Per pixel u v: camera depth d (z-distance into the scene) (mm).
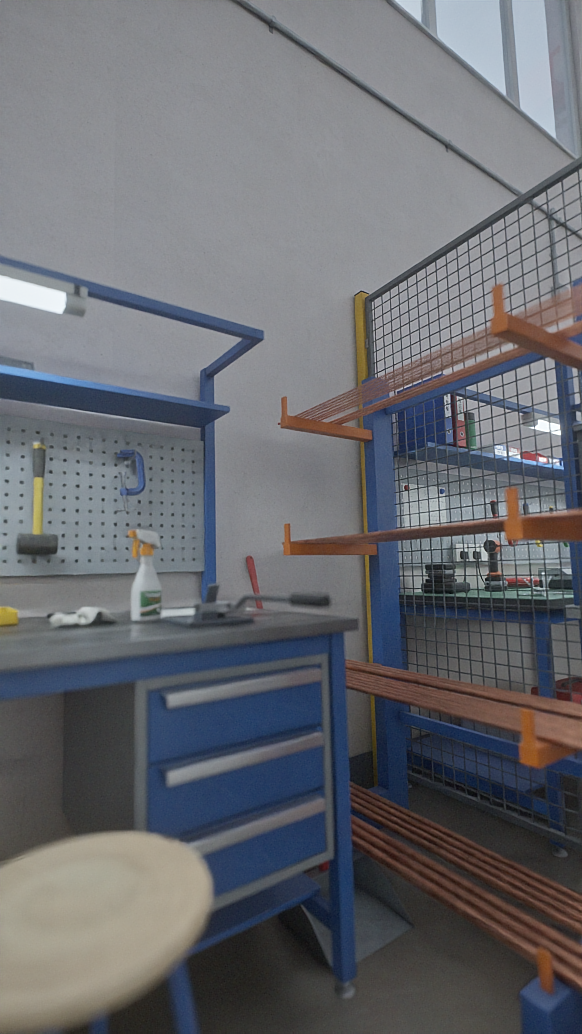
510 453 2648
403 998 1117
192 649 1007
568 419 1668
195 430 1870
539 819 1884
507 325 1104
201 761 975
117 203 1786
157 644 935
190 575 1803
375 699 1959
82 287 1256
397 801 1902
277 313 2137
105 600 1631
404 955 1241
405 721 1923
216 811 1004
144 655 953
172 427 1820
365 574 2272
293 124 2295
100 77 1797
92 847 710
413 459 2462
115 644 893
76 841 727
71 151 1712
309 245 2277
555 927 1323
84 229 1711
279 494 2052
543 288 3435
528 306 3300
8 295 1180
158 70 1931
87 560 1561
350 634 2189
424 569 2494
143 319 1798
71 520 1546
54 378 1364
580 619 1633
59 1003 455
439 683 1517
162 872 646
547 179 1646
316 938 1247
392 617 1981
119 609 1653
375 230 2536
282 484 2066
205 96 2040
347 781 1180
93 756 1167
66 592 1568
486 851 1434
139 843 717
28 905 588
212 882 985
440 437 2254
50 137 1678
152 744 947
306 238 2271
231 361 1726
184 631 1014
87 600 1600
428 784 1945
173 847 705
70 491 1553
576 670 3193
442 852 1432
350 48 2565
